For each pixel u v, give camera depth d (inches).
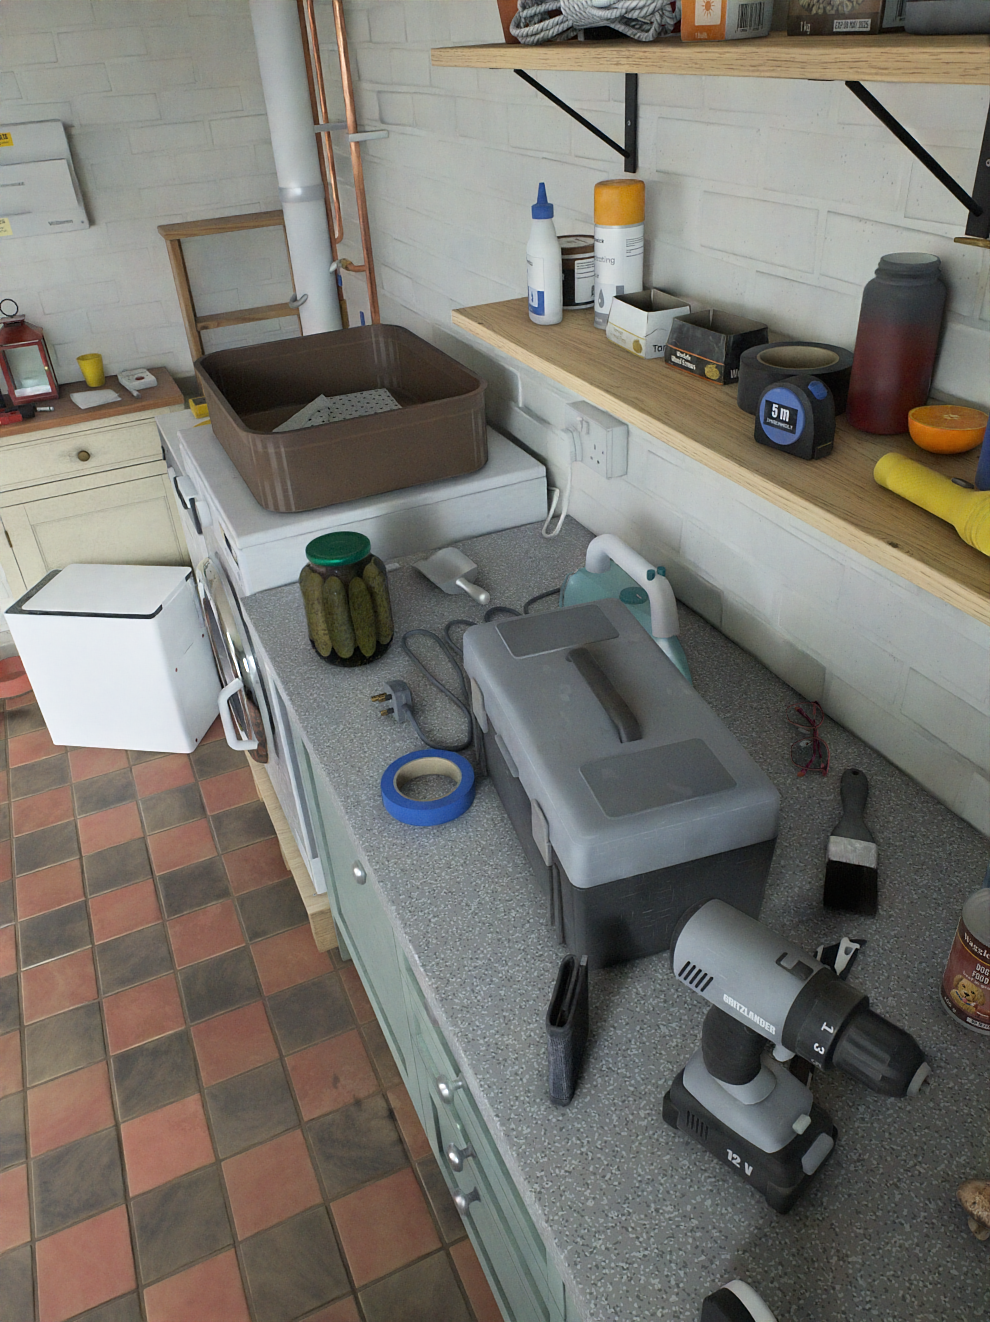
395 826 45.23
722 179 46.67
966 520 29.01
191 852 96.39
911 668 44.09
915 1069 24.89
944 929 38.42
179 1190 68.29
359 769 48.84
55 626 102.16
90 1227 66.51
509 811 44.38
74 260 108.87
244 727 84.84
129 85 103.17
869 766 46.70
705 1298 26.17
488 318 55.43
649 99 50.12
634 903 36.01
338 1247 64.49
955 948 34.31
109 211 107.95
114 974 84.41
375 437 65.27
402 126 81.59
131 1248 65.21
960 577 28.30
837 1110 32.50
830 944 38.15
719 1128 30.50
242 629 73.24
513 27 43.84
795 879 41.05
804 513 33.39
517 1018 36.22
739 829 35.47
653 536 62.10
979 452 35.65
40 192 100.67
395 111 81.87
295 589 64.86
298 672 56.50
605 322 51.83
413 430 66.15
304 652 58.27
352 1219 65.91
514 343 50.99
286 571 66.24
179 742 108.31
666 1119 32.39
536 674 42.31
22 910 91.30
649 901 36.20
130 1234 65.99
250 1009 80.51
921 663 43.43
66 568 108.80
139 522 113.52
